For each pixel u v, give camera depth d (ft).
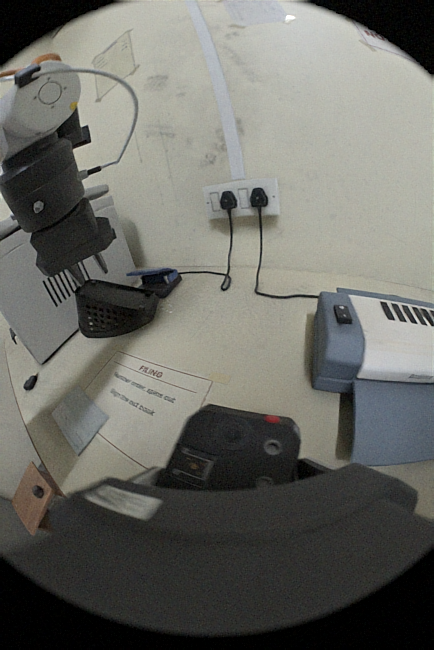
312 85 0.456
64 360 1.011
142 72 0.621
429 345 0.333
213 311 1.176
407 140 0.355
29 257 0.810
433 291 0.828
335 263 1.286
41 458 0.434
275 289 1.261
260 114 0.792
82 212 0.497
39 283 0.918
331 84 0.378
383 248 0.992
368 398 0.418
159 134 1.126
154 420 0.637
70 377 0.875
